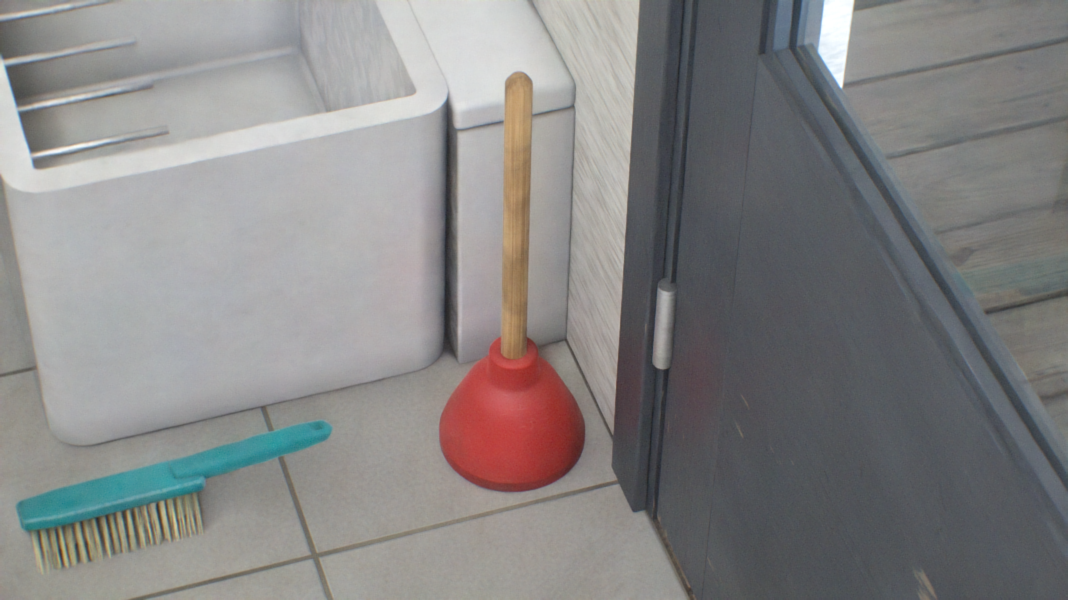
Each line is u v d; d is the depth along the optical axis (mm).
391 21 2278
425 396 2396
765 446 1950
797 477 1894
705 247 1988
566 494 2315
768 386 1913
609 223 2225
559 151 2275
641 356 2163
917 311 1607
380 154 2205
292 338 2327
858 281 1690
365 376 2394
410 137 2203
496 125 2230
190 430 2359
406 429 2366
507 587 2237
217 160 2148
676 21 1908
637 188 2070
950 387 1579
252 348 2319
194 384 2326
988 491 1556
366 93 2419
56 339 2236
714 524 2122
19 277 2214
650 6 1936
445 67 2234
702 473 2124
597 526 2289
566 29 2226
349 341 2354
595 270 2302
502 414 2281
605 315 2302
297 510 2294
